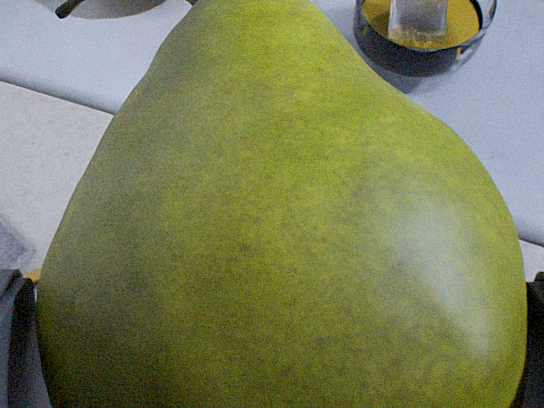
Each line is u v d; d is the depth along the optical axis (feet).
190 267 0.259
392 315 0.230
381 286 0.233
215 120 0.295
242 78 0.306
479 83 1.550
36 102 1.782
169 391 0.257
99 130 1.692
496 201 0.264
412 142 0.263
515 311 0.245
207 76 0.317
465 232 0.242
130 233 0.286
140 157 0.315
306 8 0.331
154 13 1.904
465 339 0.227
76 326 0.297
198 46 0.332
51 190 1.663
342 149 0.260
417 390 0.225
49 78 1.922
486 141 1.492
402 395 0.226
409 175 0.250
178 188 0.281
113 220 0.300
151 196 0.289
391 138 0.262
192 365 0.252
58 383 0.308
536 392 0.275
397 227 0.240
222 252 0.254
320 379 0.231
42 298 0.331
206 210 0.266
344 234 0.241
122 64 1.866
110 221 0.301
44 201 1.656
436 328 0.228
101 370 0.282
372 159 0.255
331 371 0.230
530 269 1.277
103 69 1.878
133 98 0.357
